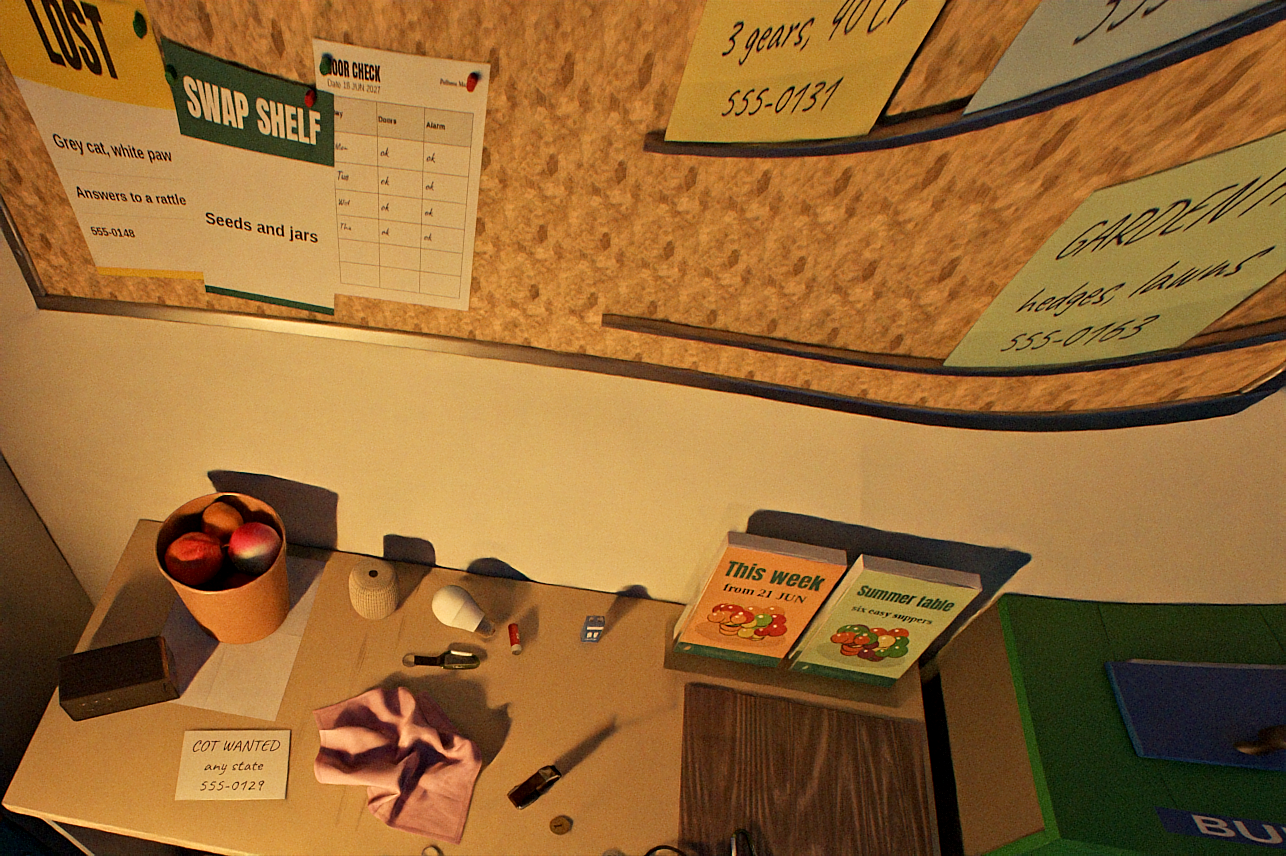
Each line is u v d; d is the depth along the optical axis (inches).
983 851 36.38
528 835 37.92
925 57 22.27
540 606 44.56
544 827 38.12
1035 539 35.21
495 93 23.61
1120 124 23.51
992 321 26.60
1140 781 33.31
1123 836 32.13
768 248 25.86
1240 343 27.18
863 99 22.45
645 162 24.37
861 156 23.57
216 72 24.75
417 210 27.18
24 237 31.29
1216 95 23.46
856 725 40.59
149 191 28.45
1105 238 25.09
